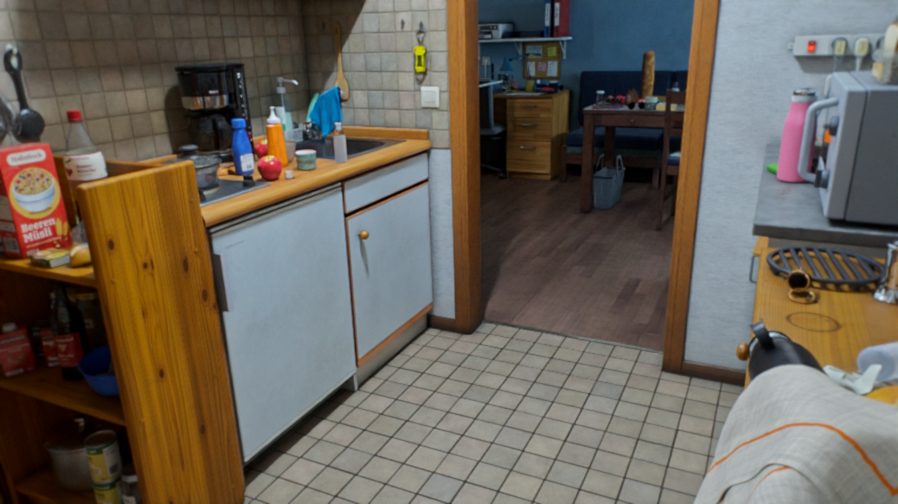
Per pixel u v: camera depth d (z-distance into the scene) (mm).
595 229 4375
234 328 1820
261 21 2587
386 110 2758
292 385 2086
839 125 1219
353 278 2330
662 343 2780
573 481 1953
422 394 2444
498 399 2395
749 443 656
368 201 2359
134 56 2103
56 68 1887
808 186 1575
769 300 1039
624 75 5718
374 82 2743
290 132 2682
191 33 2292
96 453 1672
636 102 4715
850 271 1149
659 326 2938
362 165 2270
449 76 2575
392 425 2257
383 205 2456
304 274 2073
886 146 1187
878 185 1210
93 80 1988
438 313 2963
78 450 1791
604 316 3056
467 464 2042
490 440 2158
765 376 690
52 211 1615
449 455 2088
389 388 2492
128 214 1443
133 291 1478
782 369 678
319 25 2777
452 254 2835
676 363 2520
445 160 2712
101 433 1726
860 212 1235
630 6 5637
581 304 3196
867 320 962
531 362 2654
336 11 2721
